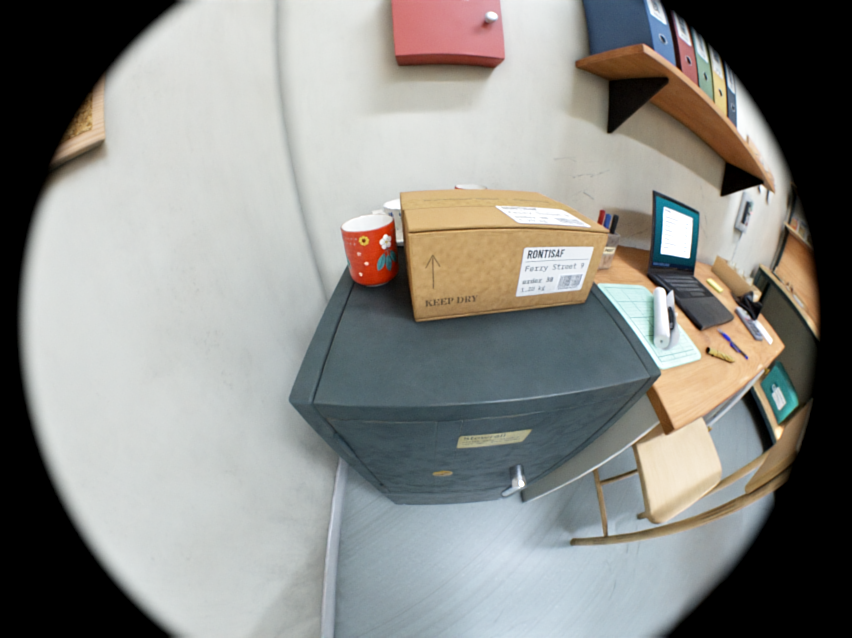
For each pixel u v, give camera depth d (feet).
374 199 1.933
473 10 0.646
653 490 0.960
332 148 1.605
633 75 0.638
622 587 0.915
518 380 0.683
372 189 1.871
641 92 0.698
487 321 0.890
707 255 1.871
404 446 0.868
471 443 0.848
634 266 1.642
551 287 0.864
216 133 0.758
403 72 1.192
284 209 1.661
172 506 0.461
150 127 0.334
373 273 1.014
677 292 1.239
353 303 1.019
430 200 0.928
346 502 2.392
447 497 1.906
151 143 0.384
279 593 0.795
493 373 0.711
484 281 0.817
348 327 0.904
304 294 2.098
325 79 1.179
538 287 0.857
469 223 0.688
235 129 0.893
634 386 0.641
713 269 1.687
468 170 1.751
